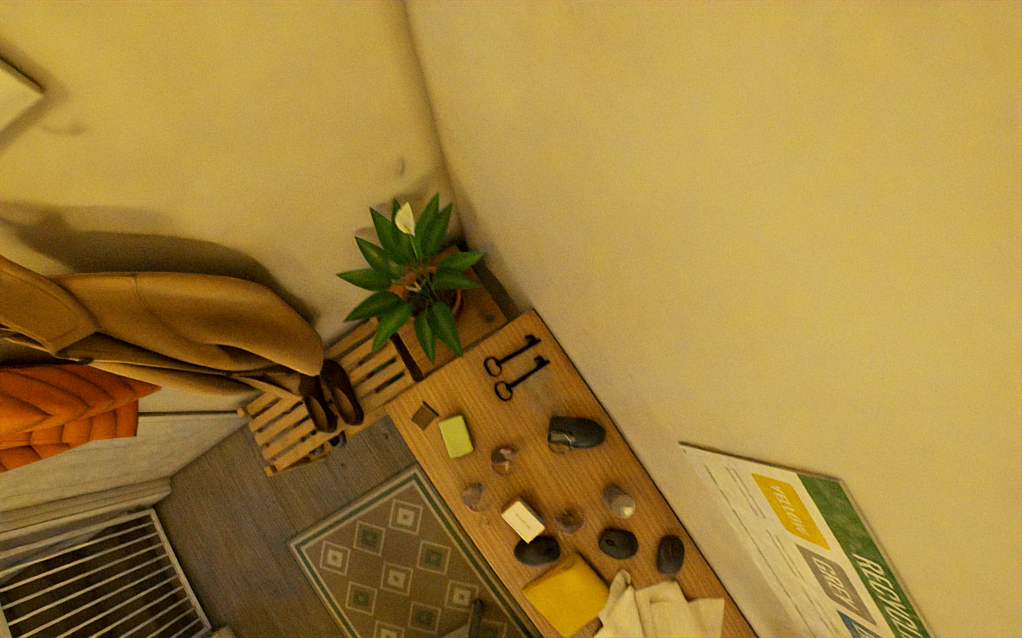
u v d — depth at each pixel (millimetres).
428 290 998
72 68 266
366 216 839
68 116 295
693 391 390
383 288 883
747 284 227
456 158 717
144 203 441
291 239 736
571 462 835
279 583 1474
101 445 961
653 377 476
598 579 756
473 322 1125
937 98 87
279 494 1565
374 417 1502
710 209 220
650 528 800
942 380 131
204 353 606
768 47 127
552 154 367
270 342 772
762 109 147
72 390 476
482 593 1479
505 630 1441
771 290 209
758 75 139
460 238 1255
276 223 667
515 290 998
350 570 1493
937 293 118
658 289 341
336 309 1141
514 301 1115
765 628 635
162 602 1359
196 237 558
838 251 152
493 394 867
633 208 300
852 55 102
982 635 160
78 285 374
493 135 473
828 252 158
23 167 297
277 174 570
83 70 274
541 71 286
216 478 1572
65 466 903
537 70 290
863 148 117
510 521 752
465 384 872
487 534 800
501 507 813
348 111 554
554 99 298
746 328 252
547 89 297
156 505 1533
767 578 462
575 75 253
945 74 82
